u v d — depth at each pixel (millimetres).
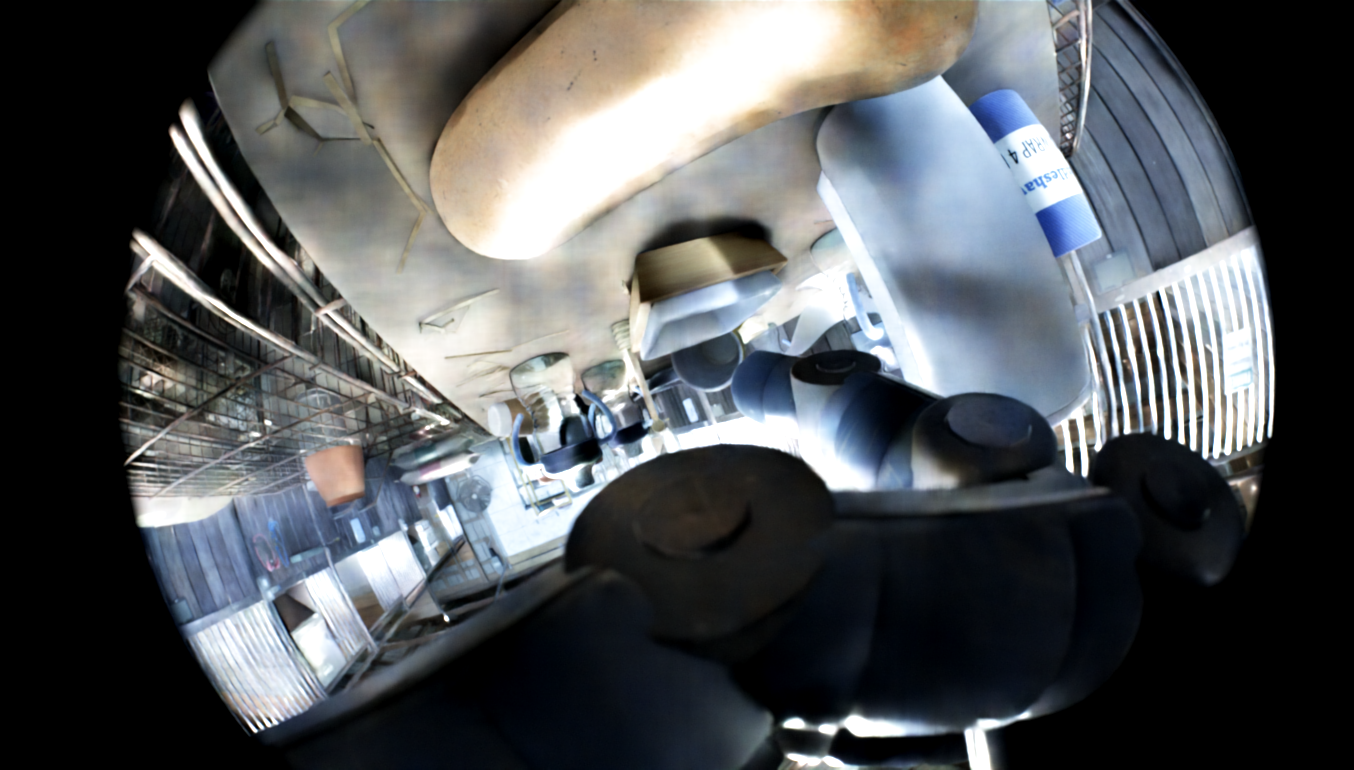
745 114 51
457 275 138
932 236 100
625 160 57
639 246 196
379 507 3486
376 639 4201
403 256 103
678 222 185
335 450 352
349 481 366
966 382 106
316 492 2036
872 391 51
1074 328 77
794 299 573
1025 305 82
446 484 7477
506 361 295
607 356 455
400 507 4221
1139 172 408
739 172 154
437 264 122
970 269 93
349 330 138
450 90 55
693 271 196
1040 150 98
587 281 213
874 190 115
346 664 1198
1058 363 78
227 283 327
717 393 3800
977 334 97
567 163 55
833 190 165
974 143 83
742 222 214
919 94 86
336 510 2303
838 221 179
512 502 7980
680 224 188
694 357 503
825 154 134
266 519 1143
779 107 50
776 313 652
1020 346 85
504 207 60
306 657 794
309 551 1475
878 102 95
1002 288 86
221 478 246
